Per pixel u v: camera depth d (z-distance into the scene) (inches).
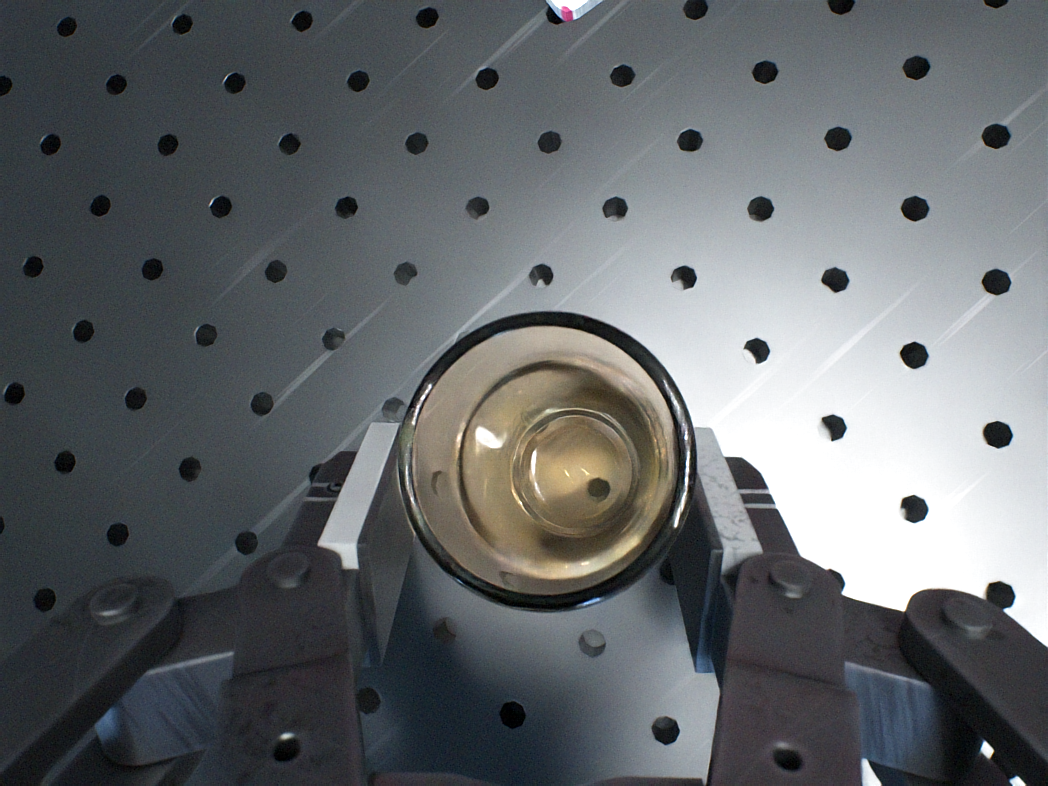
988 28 7.27
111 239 8.24
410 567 7.34
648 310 7.36
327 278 7.85
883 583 6.76
